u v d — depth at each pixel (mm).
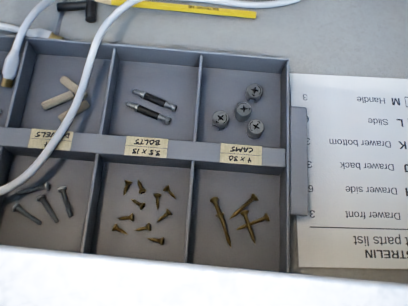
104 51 400
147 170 379
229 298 104
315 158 394
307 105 412
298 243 367
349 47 438
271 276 106
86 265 105
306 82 420
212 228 365
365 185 388
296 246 367
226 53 393
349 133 404
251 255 359
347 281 107
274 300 104
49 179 371
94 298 102
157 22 436
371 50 439
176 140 365
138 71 411
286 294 105
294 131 371
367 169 393
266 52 431
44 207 363
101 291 103
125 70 411
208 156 361
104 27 391
